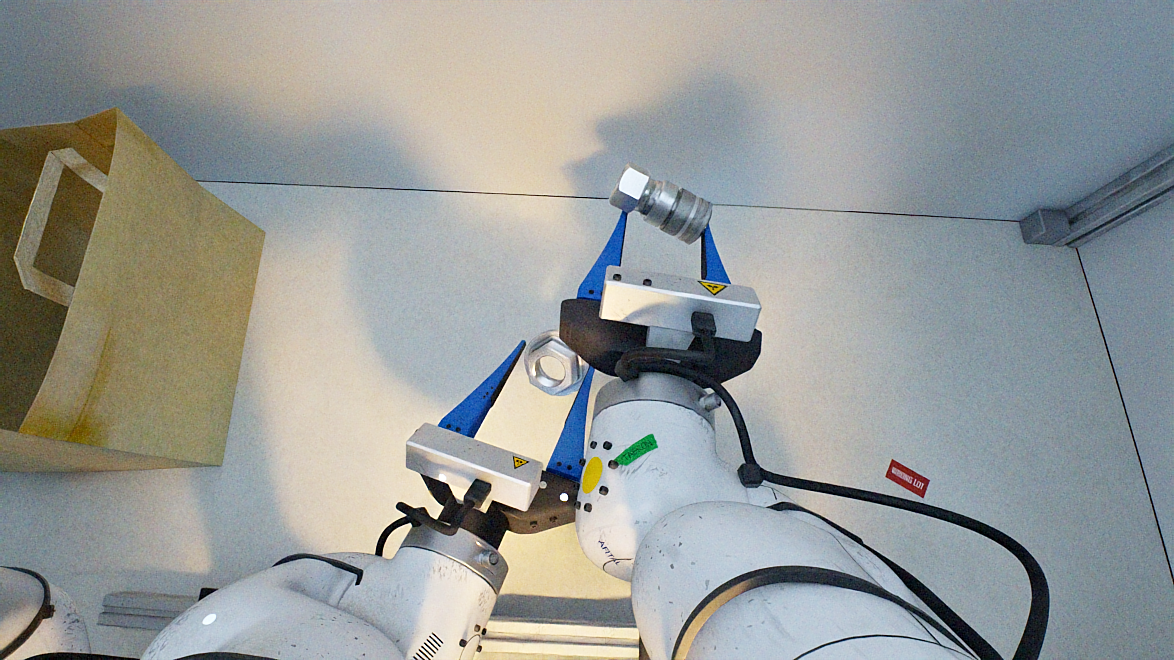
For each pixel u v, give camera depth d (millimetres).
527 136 619
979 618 563
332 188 736
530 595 566
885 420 636
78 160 419
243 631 221
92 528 580
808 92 533
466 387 642
